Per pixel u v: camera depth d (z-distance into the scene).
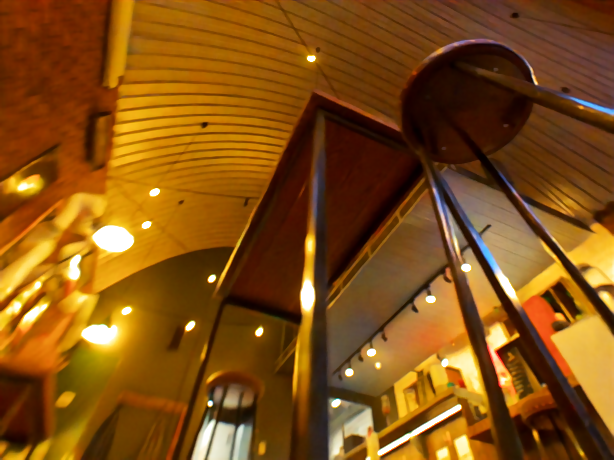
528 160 3.761
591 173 3.351
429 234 2.954
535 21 3.533
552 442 1.446
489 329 3.906
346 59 4.153
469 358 4.009
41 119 1.877
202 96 3.462
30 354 1.177
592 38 3.304
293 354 4.186
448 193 0.733
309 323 0.307
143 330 4.153
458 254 0.320
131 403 3.529
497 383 0.224
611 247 3.048
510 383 3.159
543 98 0.269
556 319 1.579
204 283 5.056
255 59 3.600
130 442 3.284
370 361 4.234
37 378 1.121
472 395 1.852
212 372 4.114
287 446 3.835
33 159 1.945
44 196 2.226
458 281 0.295
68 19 1.762
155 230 4.435
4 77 1.506
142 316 4.281
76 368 3.565
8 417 1.020
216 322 1.162
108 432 3.209
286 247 1.124
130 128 3.048
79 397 3.388
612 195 3.192
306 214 1.039
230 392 1.173
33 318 2.802
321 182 0.523
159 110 3.159
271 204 0.963
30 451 1.399
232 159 4.482
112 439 3.236
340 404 6.183
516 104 0.525
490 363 0.235
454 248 0.326
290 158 0.919
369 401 4.695
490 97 0.519
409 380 4.812
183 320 4.470
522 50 3.656
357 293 3.456
